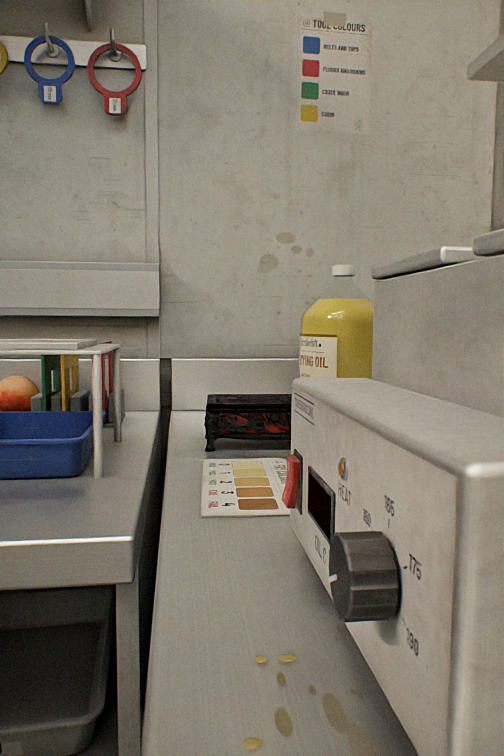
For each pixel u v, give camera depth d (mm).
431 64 1145
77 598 864
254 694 262
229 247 1128
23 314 1056
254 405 757
